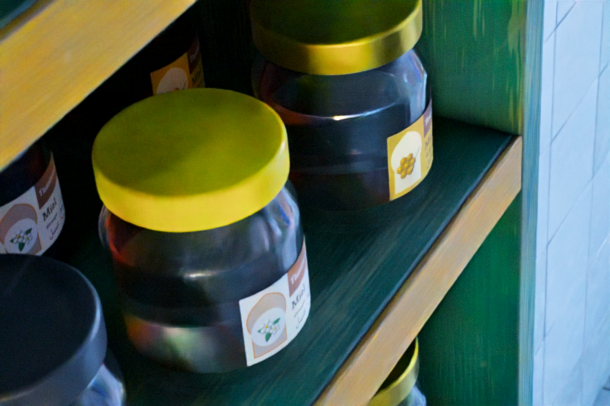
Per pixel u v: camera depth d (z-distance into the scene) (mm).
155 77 646
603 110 1869
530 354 769
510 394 770
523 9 632
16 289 466
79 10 356
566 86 1711
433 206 634
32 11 343
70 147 685
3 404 431
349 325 579
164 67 646
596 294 2071
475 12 645
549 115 1683
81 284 465
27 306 460
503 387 770
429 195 640
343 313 585
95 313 454
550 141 1711
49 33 348
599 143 1892
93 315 454
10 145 346
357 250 614
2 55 335
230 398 552
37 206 590
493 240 715
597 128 1866
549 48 1622
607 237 2050
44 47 348
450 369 782
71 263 619
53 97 356
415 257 608
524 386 774
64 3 350
